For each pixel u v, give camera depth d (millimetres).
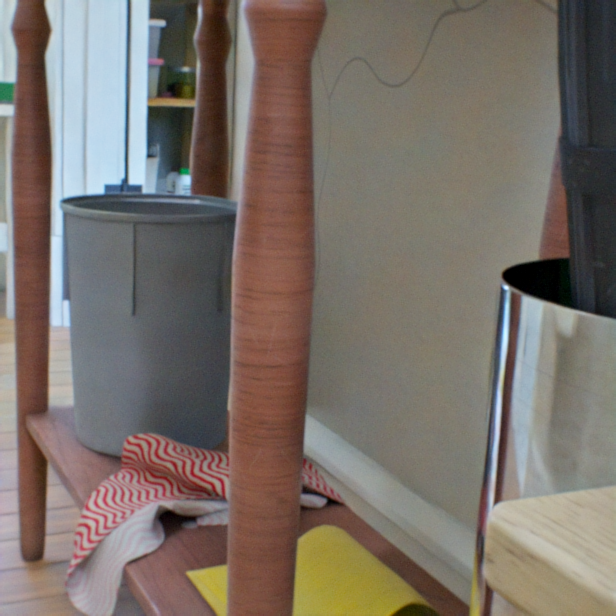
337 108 1203
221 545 948
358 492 1151
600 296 459
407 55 1063
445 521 1022
